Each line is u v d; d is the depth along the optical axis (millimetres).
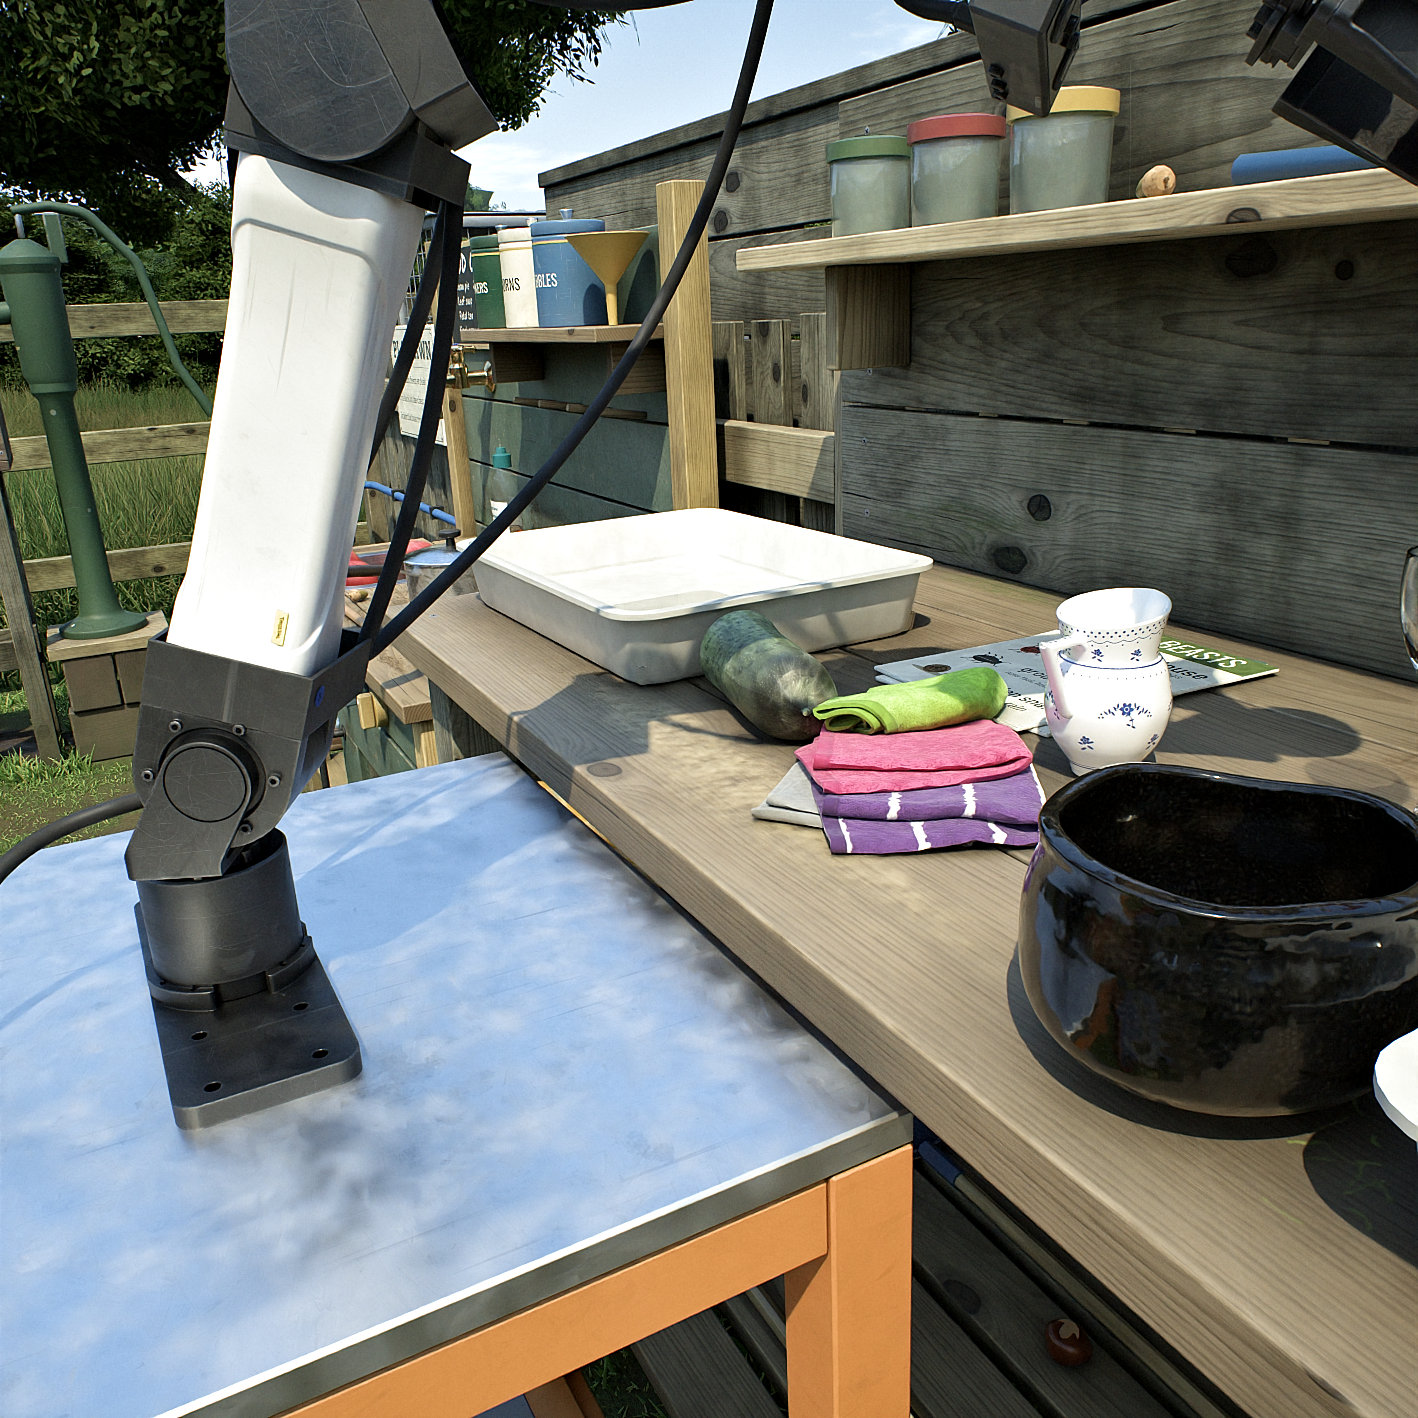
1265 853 424
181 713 468
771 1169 416
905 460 1160
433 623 1008
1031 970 379
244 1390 340
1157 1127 364
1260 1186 338
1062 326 949
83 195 19595
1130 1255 330
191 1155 435
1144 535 914
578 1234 389
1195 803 424
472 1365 378
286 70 389
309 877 649
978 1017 423
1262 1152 351
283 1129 446
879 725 635
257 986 519
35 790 2815
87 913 621
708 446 1493
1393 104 442
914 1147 1112
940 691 667
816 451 1383
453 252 483
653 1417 1149
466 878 639
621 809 621
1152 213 712
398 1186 414
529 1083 466
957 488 1099
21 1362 350
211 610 462
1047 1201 359
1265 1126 362
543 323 1601
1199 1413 837
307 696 468
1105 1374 879
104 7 14009
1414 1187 335
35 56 14303
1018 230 811
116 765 2955
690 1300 416
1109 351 912
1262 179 704
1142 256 868
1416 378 709
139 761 474
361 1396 361
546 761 720
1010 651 830
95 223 2786
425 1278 374
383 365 463
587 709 771
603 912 596
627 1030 498
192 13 13852
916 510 1159
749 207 1601
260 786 482
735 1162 418
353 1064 473
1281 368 786
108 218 19672
